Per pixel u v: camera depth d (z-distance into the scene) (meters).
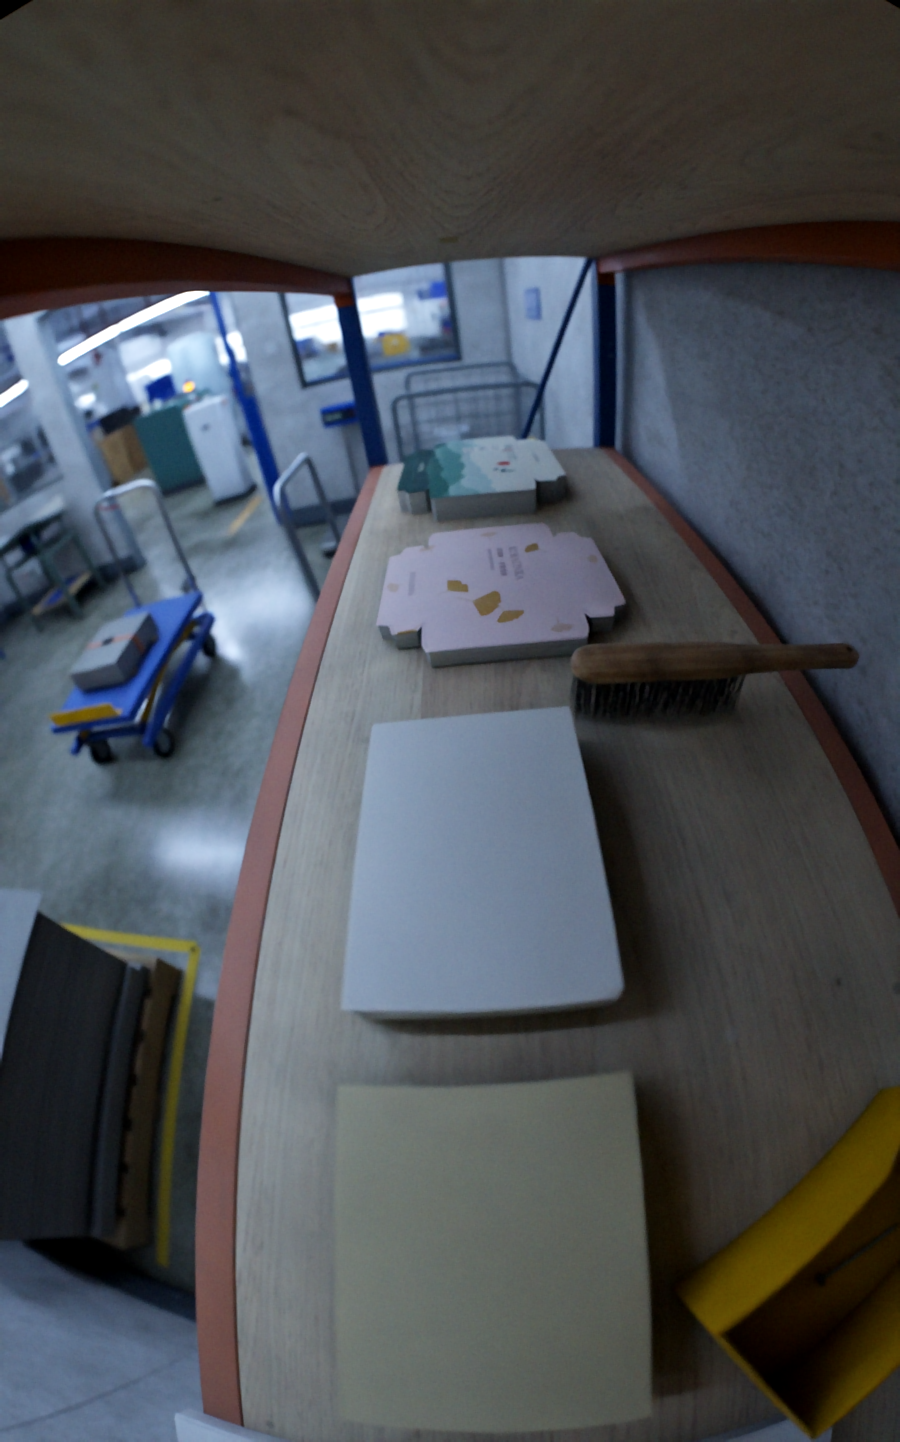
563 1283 0.135
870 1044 0.206
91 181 0.066
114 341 6.570
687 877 0.313
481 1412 0.083
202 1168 0.207
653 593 0.533
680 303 0.501
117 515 3.026
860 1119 0.174
